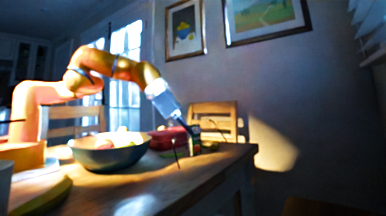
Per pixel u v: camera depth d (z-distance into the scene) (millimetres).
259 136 1208
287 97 1149
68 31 3563
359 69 943
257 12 1340
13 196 391
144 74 562
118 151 524
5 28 3264
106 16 2665
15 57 3556
